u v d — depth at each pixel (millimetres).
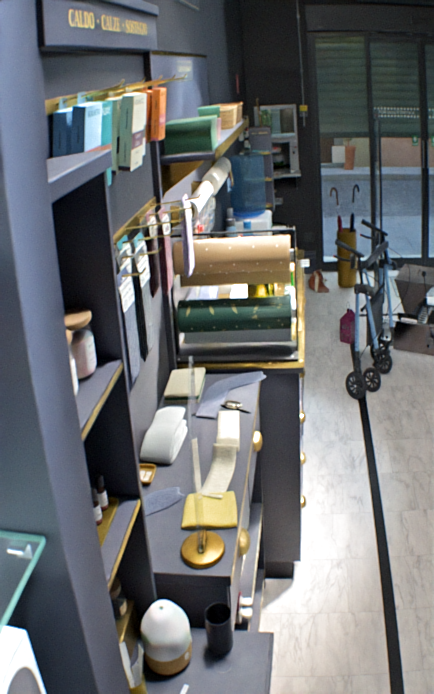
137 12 1807
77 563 649
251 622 2425
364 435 3761
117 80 1777
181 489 1805
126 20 1689
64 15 1218
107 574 1148
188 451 1982
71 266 1216
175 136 2279
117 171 1673
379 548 2861
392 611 2491
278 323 2431
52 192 867
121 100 1594
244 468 1867
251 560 2282
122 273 1399
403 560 2757
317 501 3254
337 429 3860
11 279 528
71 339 1096
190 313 2475
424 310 4904
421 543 2836
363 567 2765
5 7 472
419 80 5847
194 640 1464
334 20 5706
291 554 2717
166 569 1509
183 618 1385
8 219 510
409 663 2222
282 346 2531
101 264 1205
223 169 3313
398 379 4343
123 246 1705
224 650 1407
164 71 2417
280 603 2642
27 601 656
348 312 4933
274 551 2725
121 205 1836
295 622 2530
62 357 629
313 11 5713
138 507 1354
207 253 2384
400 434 3715
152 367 2190
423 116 5965
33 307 559
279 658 2367
